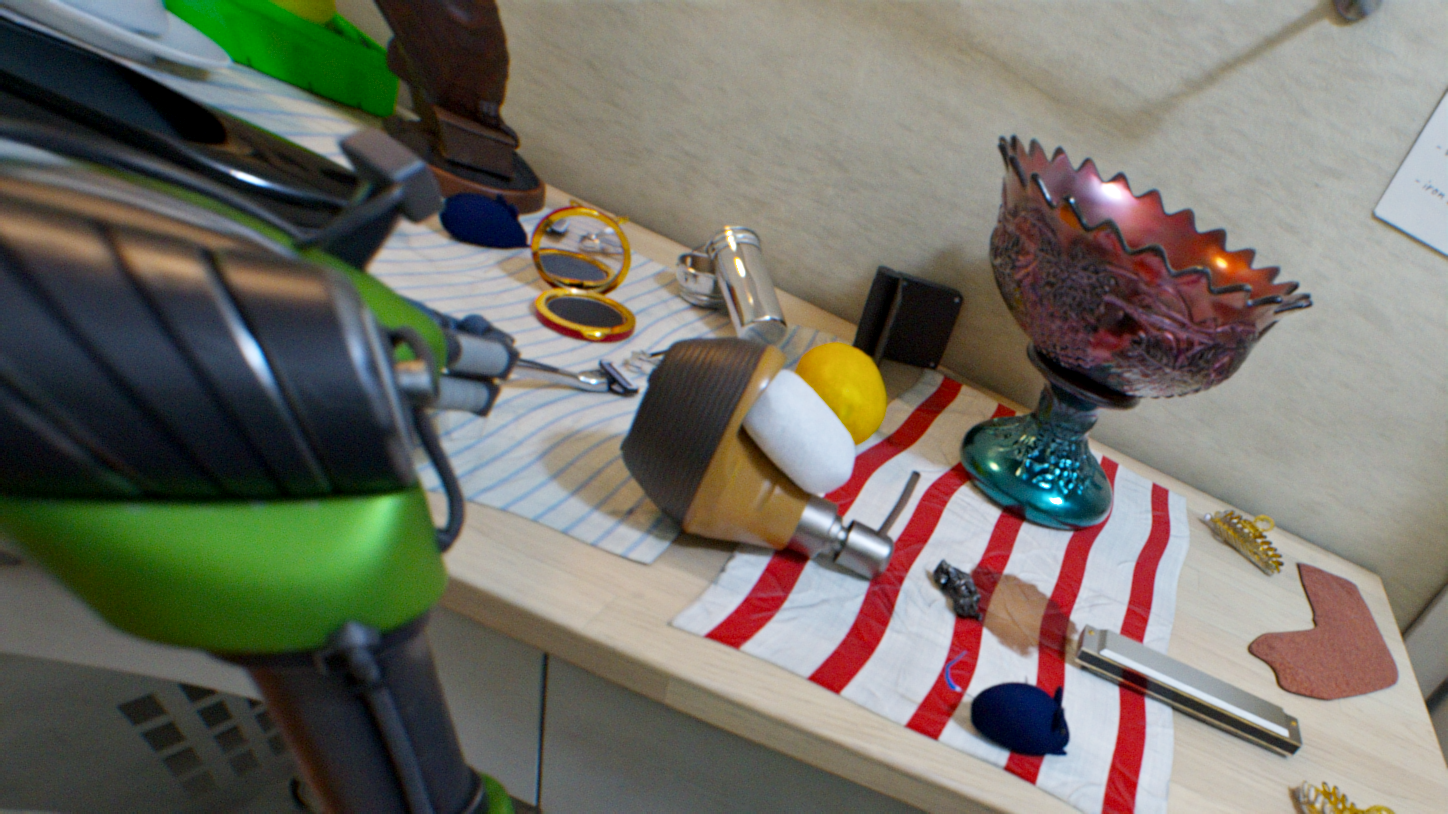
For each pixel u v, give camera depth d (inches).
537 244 25.24
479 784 14.45
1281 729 23.34
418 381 11.01
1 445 9.19
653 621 17.99
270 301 9.59
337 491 10.88
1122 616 26.01
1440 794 25.84
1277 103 28.62
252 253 10.01
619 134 32.00
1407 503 35.97
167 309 9.24
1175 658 25.49
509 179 29.15
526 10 30.30
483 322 18.01
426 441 11.66
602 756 19.96
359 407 9.92
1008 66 29.10
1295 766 23.78
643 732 19.28
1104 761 20.51
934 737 18.73
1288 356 33.33
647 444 18.15
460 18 26.34
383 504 10.95
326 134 28.26
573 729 19.59
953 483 27.99
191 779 40.58
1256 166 29.82
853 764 18.01
